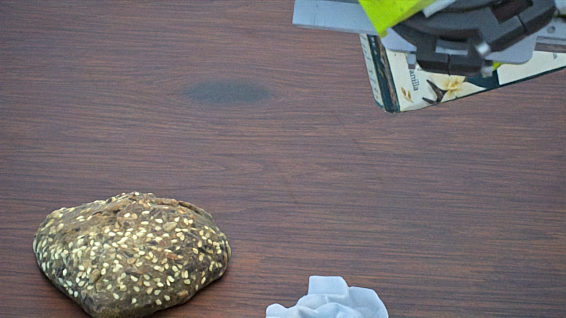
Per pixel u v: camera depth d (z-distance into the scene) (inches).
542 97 39.03
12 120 36.57
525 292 30.84
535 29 14.31
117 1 43.42
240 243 32.03
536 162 35.85
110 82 38.68
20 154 35.07
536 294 30.79
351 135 36.66
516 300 30.56
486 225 33.15
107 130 36.33
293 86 38.95
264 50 40.86
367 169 35.18
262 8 43.44
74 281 29.23
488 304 30.39
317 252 31.85
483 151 36.23
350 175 34.88
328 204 33.66
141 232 29.55
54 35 41.12
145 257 29.14
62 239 29.87
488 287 30.94
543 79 40.01
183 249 29.72
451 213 33.55
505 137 36.93
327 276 31.04
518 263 31.82
